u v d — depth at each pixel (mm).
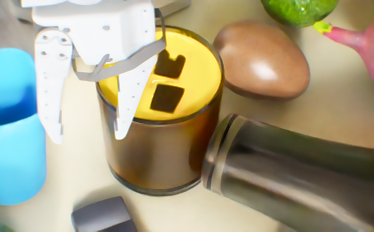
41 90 510
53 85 507
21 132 548
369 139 660
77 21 468
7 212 615
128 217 601
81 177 634
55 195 625
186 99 571
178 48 598
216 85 577
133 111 526
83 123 664
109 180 633
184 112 564
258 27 647
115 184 631
